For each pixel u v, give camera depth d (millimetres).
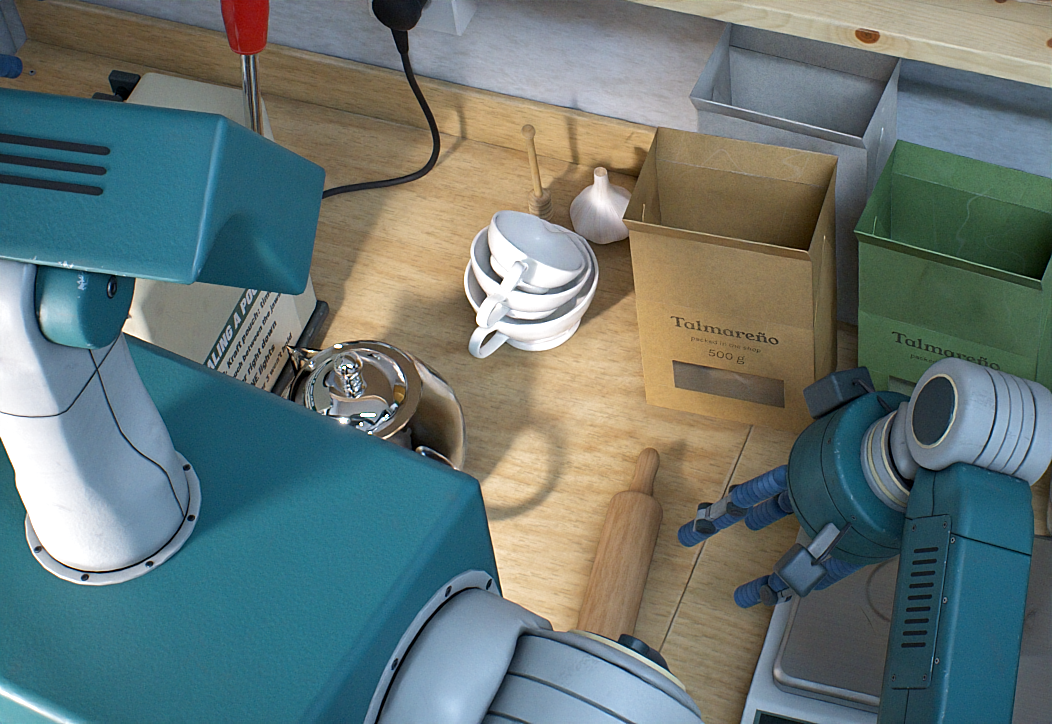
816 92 1879
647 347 1857
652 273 1785
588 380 1934
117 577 1069
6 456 1121
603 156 2078
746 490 1560
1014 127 1887
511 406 1921
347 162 2116
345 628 1045
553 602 1794
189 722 1018
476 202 2074
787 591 1601
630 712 1056
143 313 1663
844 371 1526
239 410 1130
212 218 916
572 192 2074
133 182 919
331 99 2156
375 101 2135
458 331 1977
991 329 1745
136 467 1049
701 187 1810
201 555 1076
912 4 1487
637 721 1056
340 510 1088
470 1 1991
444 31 1988
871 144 1804
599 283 2003
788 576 1464
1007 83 1854
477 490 1098
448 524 1081
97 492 1029
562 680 1062
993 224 1773
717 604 1784
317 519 1085
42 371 963
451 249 2039
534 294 1890
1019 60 1449
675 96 2003
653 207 1821
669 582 1799
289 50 2131
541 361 1950
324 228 2064
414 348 1968
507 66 2051
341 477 1100
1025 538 1392
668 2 1520
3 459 1120
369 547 1073
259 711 1020
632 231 1755
